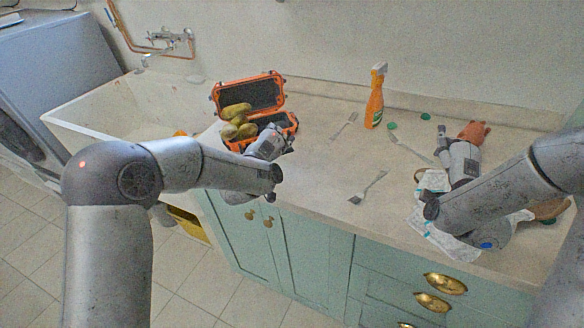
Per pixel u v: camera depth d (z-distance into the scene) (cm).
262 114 108.0
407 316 89.4
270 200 65.0
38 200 206.1
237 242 116.0
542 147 31.1
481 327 75.8
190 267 156.0
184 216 173.8
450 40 84.0
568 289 24.7
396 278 77.4
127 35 144.3
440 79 92.4
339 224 69.1
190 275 152.3
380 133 93.0
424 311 84.0
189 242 168.5
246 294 142.2
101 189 26.3
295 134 96.2
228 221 105.8
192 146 36.5
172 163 33.0
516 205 35.9
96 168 26.4
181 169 33.9
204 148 38.8
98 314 25.7
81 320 25.4
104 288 26.1
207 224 126.8
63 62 132.7
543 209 61.4
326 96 114.4
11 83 117.9
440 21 82.0
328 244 83.5
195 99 137.6
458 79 90.0
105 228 26.5
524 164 33.1
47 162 152.7
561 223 62.6
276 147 69.2
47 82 129.0
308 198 73.7
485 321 71.8
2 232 185.4
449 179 57.7
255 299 140.0
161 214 167.6
